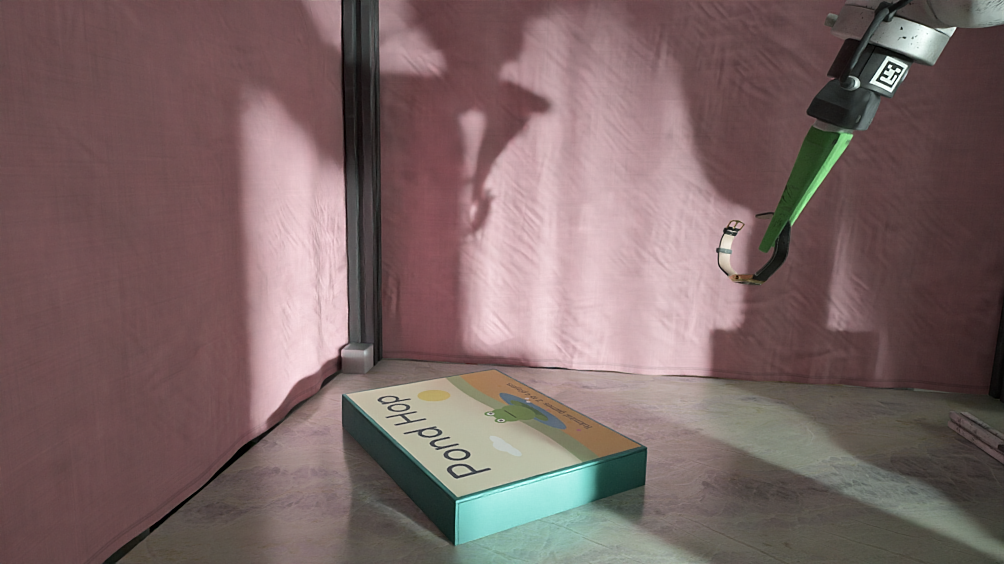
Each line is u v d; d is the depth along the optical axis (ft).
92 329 1.522
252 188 2.223
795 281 3.013
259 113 2.242
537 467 1.859
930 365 3.000
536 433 2.099
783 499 1.967
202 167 1.925
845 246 2.956
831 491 2.024
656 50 2.910
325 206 2.900
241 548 1.661
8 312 1.272
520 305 3.204
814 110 1.537
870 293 2.968
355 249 3.106
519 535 1.742
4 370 1.265
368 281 3.125
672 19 2.875
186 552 1.640
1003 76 2.749
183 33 1.800
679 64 2.905
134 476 1.687
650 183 3.007
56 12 1.379
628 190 3.044
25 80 1.302
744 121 2.922
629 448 2.000
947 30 1.514
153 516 1.764
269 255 2.355
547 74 2.999
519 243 3.155
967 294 2.910
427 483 1.808
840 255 2.961
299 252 2.611
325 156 2.871
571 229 3.108
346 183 3.097
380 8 3.043
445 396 2.424
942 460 2.266
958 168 2.846
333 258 3.003
